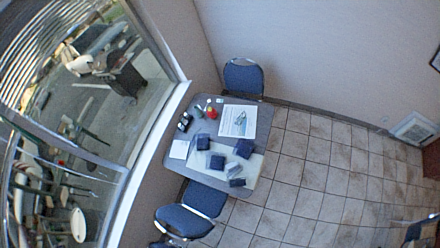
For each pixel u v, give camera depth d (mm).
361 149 1356
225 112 1228
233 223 1458
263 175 1622
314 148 1581
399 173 954
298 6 765
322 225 1160
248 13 1005
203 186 1280
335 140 1532
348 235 973
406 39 335
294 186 1467
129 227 968
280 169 1598
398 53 484
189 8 1033
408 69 484
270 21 996
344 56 908
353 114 1409
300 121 1781
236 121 1165
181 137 1234
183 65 1222
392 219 706
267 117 1119
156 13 774
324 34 855
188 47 1207
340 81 1155
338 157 1433
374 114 1181
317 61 1122
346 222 1061
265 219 1392
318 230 1150
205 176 1038
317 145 1584
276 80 1606
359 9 490
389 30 421
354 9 519
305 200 1358
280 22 965
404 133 921
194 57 1334
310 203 1324
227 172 1012
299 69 1316
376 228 828
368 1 387
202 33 1329
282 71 1447
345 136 1505
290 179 1515
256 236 1327
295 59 1234
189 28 1132
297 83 1496
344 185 1267
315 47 1009
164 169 1321
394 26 360
